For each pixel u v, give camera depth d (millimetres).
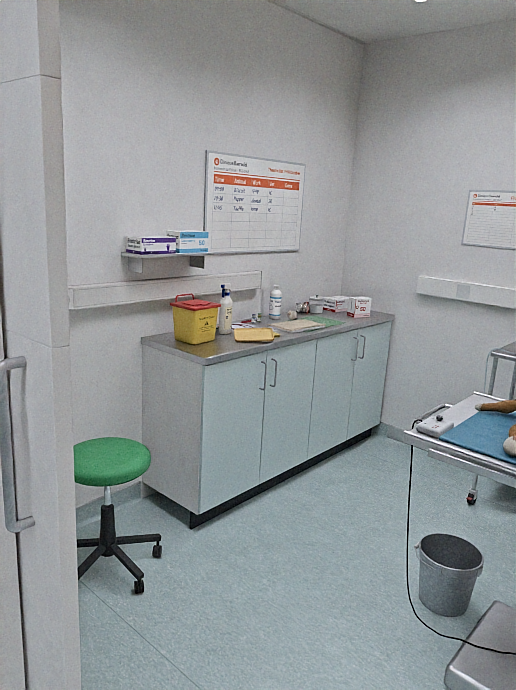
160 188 2622
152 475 2852
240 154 2960
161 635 2040
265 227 3213
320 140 3440
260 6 2845
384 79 3508
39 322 1000
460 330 3427
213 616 2147
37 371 1036
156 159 2571
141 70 2416
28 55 885
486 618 2092
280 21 2973
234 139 2906
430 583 2211
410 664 1973
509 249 3161
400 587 2372
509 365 3261
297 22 3070
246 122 2944
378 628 2133
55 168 922
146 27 2390
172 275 2788
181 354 2524
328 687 1860
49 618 1177
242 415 2715
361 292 3862
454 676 1846
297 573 2424
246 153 2992
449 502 3089
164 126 2565
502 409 1926
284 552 2565
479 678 1820
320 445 3330
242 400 2691
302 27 3108
